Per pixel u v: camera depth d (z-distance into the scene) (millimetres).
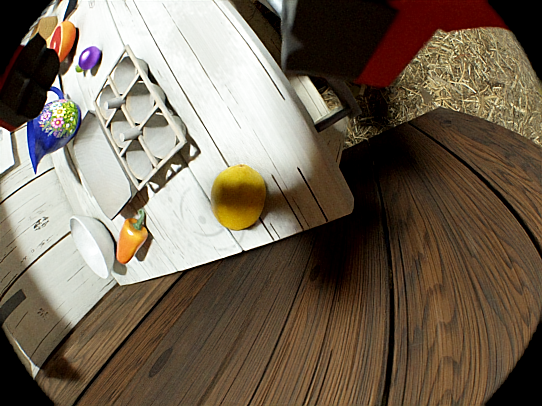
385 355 164
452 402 68
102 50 248
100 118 253
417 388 107
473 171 308
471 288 153
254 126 235
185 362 286
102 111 255
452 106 766
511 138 261
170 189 307
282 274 403
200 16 195
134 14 208
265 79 211
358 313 233
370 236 354
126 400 215
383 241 325
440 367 110
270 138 236
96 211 418
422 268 228
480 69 601
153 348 357
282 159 241
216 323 358
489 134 341
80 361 278
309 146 227
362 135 988
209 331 344
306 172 239
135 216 362
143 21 211
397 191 424
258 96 221
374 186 508
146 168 288
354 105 251
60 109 257
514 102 553
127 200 309
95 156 328
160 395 222
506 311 95
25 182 355
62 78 305
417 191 377
